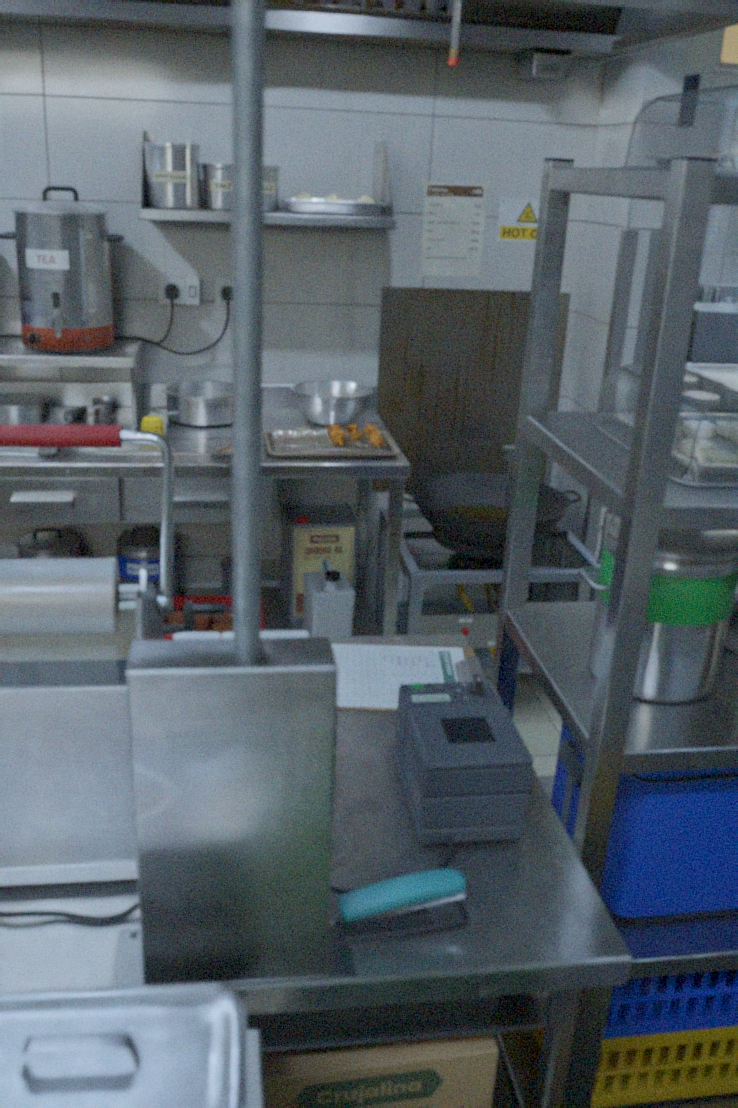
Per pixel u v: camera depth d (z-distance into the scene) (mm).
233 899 956
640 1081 1717
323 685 884
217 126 3058
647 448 1165
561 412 1645
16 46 2897
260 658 886
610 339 3141
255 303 772
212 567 3593
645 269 3061
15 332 3197
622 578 1229
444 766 1169
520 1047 1791
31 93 2949
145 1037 811
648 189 1145
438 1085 1204
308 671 876
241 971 991
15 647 1014
